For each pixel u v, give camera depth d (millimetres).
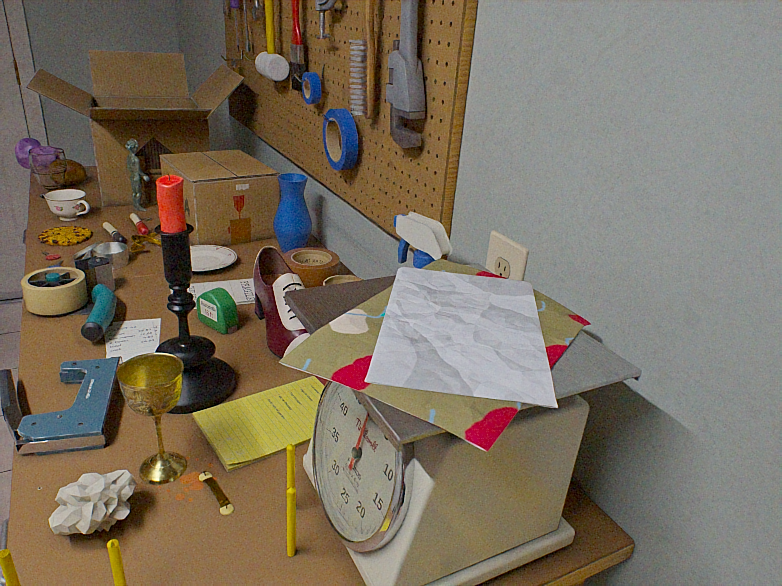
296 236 1313
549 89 693
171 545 621
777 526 525
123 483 628
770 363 509
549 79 690
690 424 589
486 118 804
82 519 593
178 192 735
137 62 1791
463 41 796
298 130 1397
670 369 601
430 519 522
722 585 584
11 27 2380
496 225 819
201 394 822
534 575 620
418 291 646
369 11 940
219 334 1011
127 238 1364
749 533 550
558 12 663
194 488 694
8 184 2619
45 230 1345
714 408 563
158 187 728
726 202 523
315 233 1467
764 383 517
